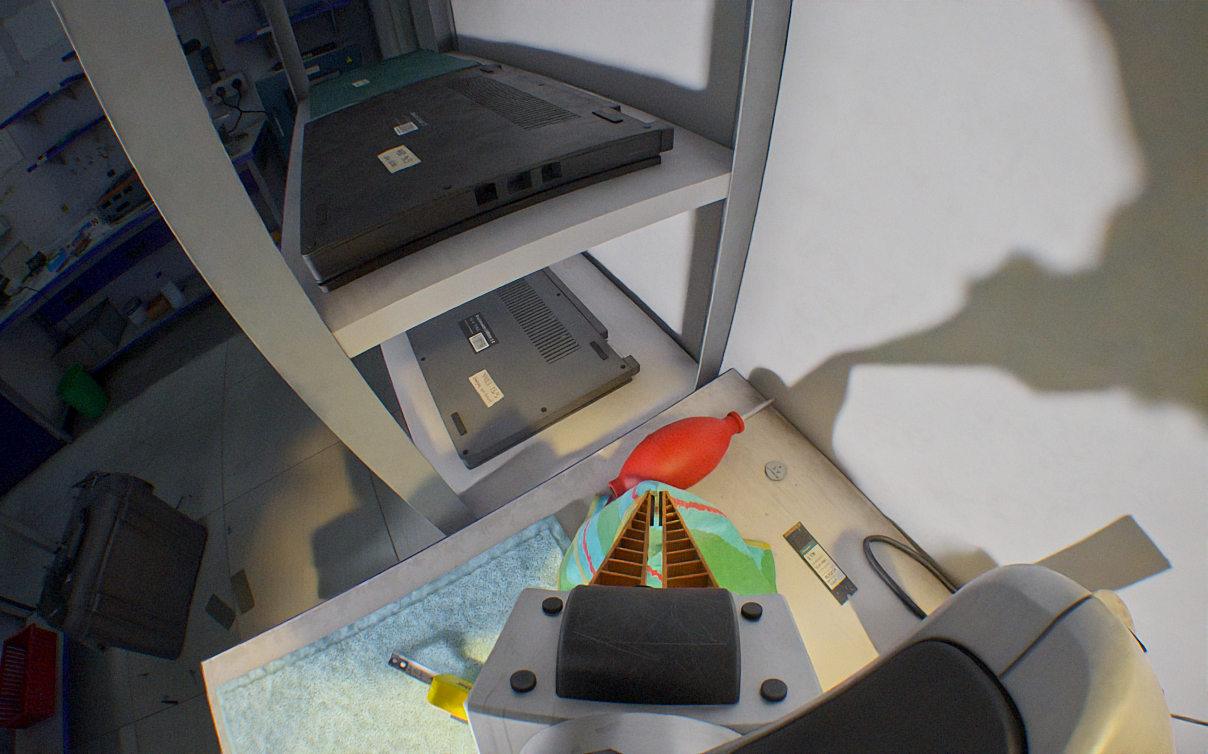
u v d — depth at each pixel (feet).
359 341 0.665
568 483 1.249
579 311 1.809
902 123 0.635
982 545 0.831
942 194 0.637
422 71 1.626
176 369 4.917
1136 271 0.371
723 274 1.183
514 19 1.610
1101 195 0.383
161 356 5.128
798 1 0.658
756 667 0.273
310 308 0.565
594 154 0.844
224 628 2.713
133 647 1.911
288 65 1.857
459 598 1.010
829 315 1.029
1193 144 0.224
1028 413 0.637
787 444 1.309
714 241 1.292
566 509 1.195
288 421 4.314
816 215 0.921
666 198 0.875
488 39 1.936
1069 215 0.445
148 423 4.229
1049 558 0.652
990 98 0.473
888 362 0.924
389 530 3.534
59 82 2.367
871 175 0.749
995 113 0.479
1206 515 0.307
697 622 0.275
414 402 1.609
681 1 0.889
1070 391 0.542
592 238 0.833
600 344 1.677
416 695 0.835
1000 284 0.608
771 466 1.251
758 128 0.871
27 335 3.339
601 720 0.216
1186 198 0.261
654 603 0.295
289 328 0.559
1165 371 0.362
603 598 0.303
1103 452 0.500
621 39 1.150
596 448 1.470
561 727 0.220
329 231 0.667
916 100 0.588
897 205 0.731
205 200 0.375
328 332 0.609
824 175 0.847
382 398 4.526
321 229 0.675
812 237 0.963
